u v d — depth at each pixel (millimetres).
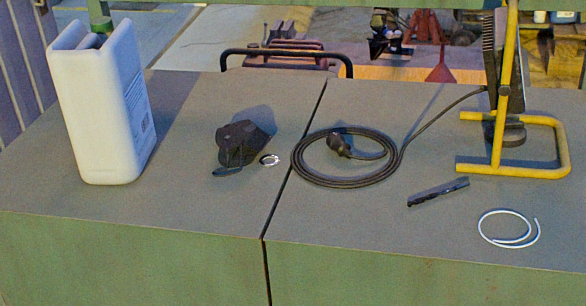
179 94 1653
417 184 1278
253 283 1260
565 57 4859
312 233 1180
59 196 1328
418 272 1147
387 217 1202
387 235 1162
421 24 5288
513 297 1127
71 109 1249
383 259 1150
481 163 1320
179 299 1336
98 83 1213
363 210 1224
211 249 1237
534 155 1330
